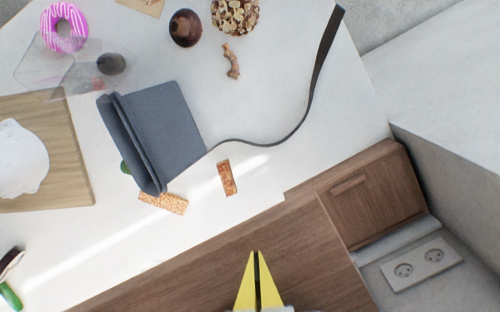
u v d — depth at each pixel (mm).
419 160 598
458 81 641
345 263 428
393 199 648
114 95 492
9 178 562
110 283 811
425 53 953
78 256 781
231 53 601
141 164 624
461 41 863
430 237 648
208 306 453
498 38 726
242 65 622
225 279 436
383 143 658
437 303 513
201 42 606
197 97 643
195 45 607
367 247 712
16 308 813
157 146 544
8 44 599
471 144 434
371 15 1417
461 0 1387
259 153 686
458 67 708
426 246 623
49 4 575
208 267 428
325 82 634
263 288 188
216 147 681
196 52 612
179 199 709
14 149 589
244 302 178
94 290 820
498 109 468
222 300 449
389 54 1203
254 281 199
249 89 638
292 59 618
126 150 607
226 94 641
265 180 708
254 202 727
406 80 829
